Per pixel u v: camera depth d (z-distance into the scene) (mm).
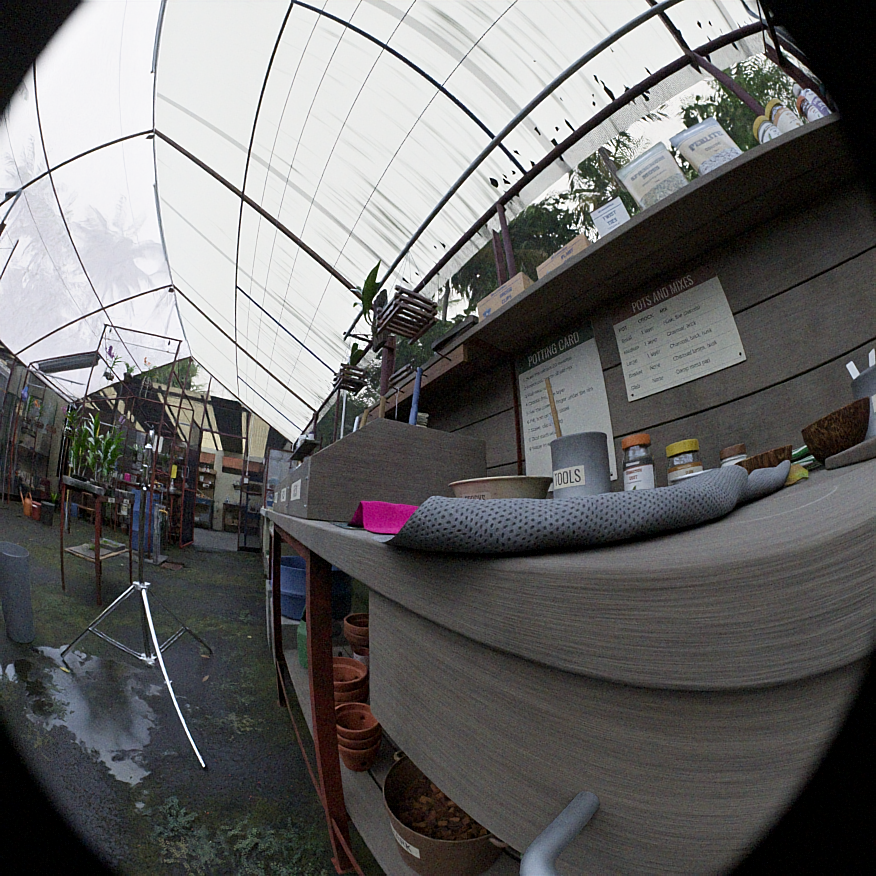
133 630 957
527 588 78
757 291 270
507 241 1107
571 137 799
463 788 82
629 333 555
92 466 1156
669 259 435
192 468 4340
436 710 112
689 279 415
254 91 973
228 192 1659
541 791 55
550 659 64
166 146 1300
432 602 115
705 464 379
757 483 88
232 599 2218
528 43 584
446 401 1170
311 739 769
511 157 988
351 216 1594
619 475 550
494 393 943
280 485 973
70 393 2811
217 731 613
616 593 54
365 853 299
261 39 686
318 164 1351
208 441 7641
